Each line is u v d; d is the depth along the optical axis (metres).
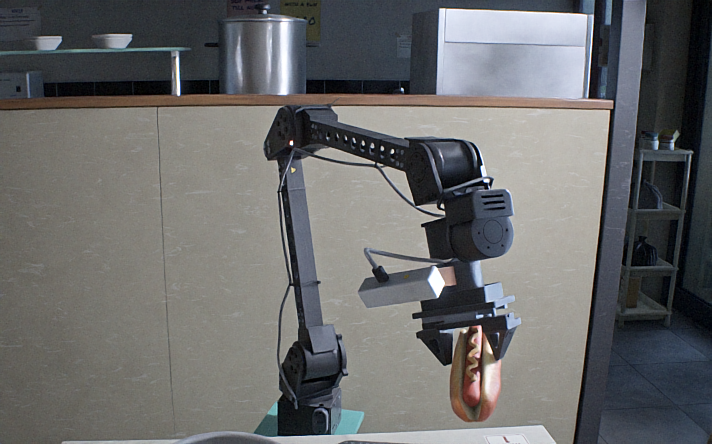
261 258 1.941
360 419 1.428
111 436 2.047
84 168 1.837
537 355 2.089
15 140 1.802
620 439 2.575
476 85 1.939
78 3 4.749
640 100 3.853
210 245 1.920
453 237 0.853
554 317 2.061
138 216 1.883
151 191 1.868
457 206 0.840
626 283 3.566
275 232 1.925
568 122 1.909
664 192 3.826
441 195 0.858
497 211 0.828
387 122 1.870
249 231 1.919
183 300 1.955
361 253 1.961
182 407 2.040
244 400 2.050
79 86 4.892
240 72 1.975
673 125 3.728
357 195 1.916
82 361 1.979
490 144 1.908
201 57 4.919
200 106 1.820
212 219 1.902
